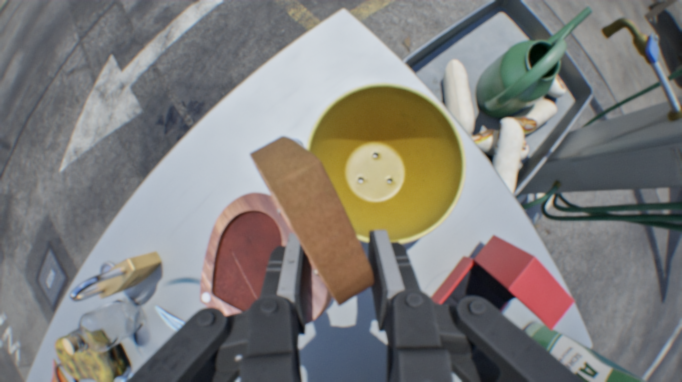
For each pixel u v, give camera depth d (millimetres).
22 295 1187
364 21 1168
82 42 1180
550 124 714
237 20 1173
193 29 1175
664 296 1148
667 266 1148
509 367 56
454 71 647
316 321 239
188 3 1176
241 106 239
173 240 240
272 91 239
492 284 213
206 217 239
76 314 241
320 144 189
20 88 1190
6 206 1187
